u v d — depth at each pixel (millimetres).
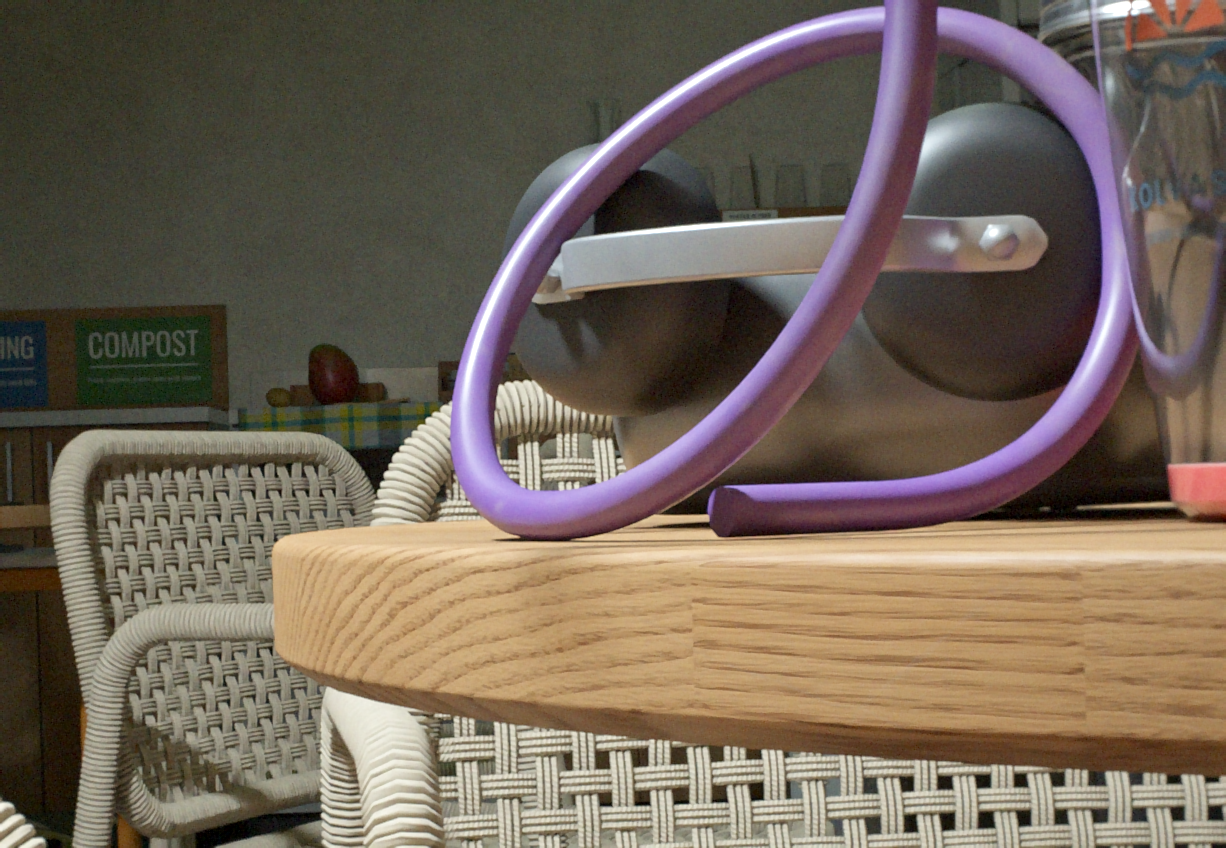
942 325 428
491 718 377
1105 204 419
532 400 1343
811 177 5713
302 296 5691
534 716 363
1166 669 284
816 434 467
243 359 5691
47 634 5260
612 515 380
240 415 5135
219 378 5672
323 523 2413
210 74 5678
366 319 5696
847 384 462
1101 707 289
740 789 1340
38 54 5669
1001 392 434
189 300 5686
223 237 5685
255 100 5681
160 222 5681
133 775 2036
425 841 900
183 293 5685
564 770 2736
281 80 5682
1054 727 292
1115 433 455
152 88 5676
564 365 469
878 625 308
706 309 459
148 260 5682
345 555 415
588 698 347
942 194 427
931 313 429
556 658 353
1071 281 424
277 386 5677
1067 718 291
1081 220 424
